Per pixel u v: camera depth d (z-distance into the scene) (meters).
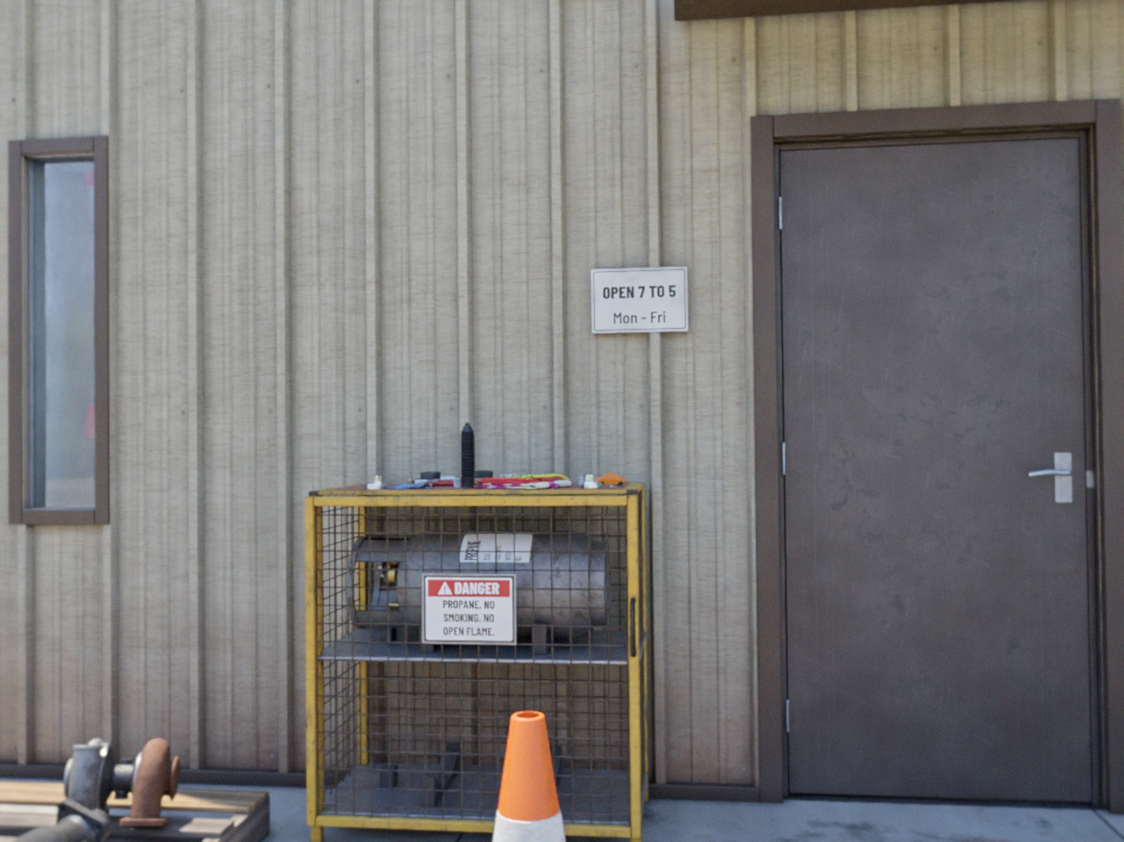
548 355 3.289
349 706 3.171
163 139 3.458
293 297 3.398
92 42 3.501
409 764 3.272
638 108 3.266
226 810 2.816
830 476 3.206
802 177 3.231
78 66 3.500
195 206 3.414
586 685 3.257
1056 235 3.134
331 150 3.390
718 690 3.202
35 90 3.524
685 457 3.230
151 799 2.640
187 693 3.421
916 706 3.163
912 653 3.167
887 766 3.171
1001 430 3.145
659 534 3.206
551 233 3.277
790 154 3.237
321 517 2.903
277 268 3.375
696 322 3.232
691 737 3.211
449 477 3.081
